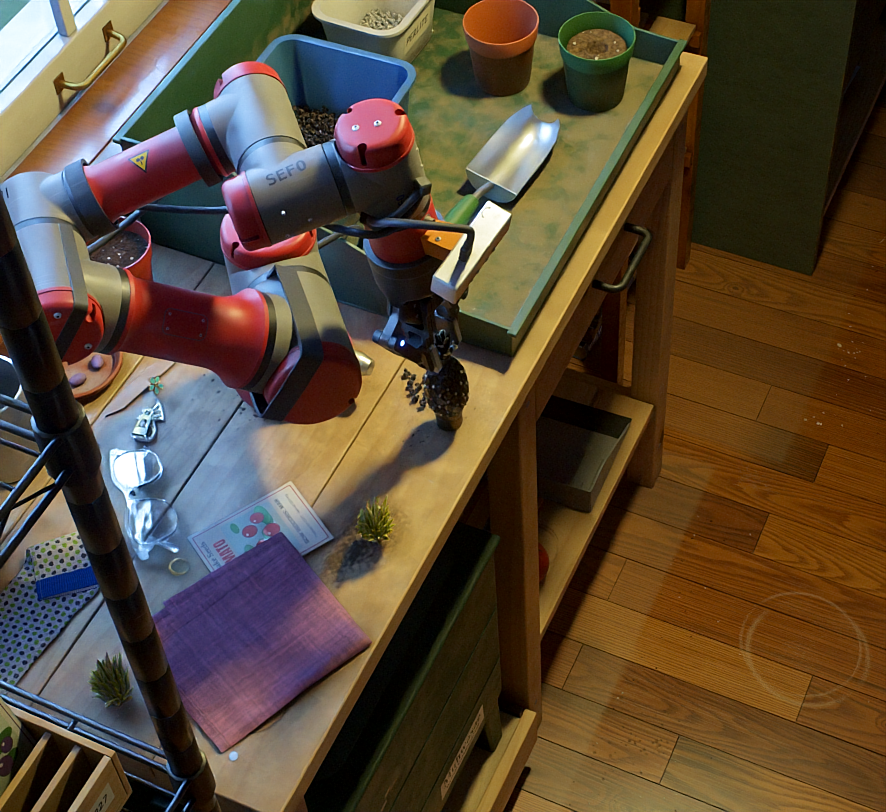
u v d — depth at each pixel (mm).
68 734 1163
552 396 2416
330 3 1948
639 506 2534
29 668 1466
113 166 1384
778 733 2273
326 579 1512
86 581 1517
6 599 1511
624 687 2332
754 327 2761
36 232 1347
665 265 2177
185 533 1553
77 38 1827
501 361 1673
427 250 1385
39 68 1789
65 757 1194
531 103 1925
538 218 1799
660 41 1935
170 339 1383
